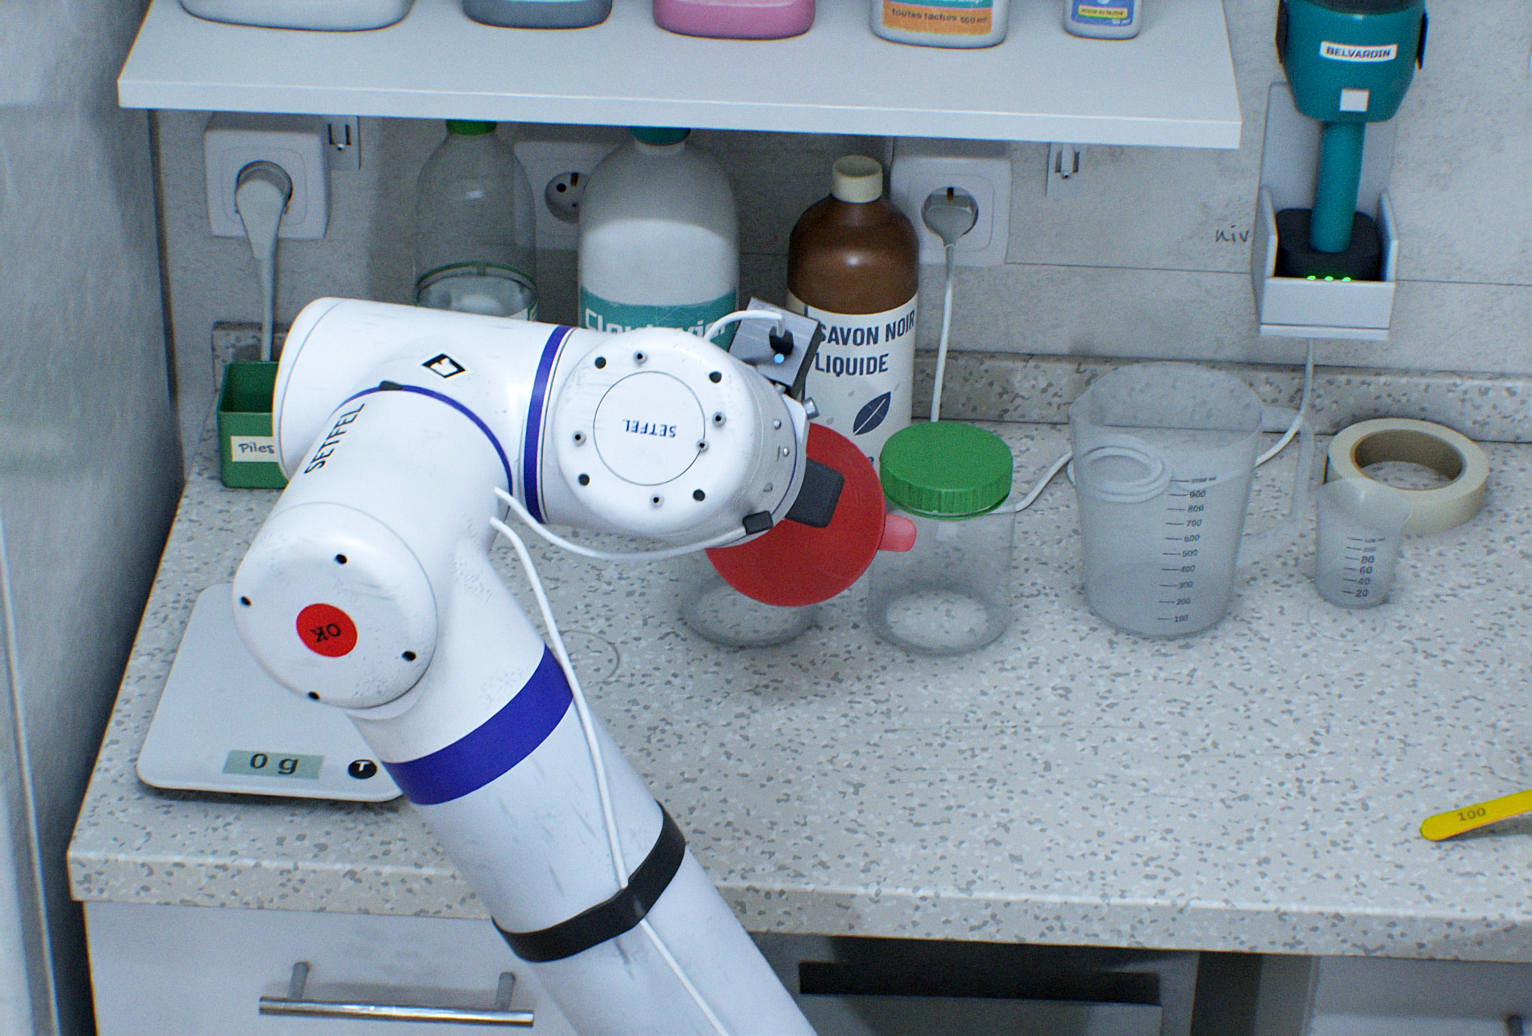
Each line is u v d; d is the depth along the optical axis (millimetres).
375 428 1713
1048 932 2159
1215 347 2578
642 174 2344
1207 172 2502
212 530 2460
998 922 2157
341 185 2537
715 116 2216
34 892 2210
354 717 1707
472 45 2271
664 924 1748
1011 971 2901
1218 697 2320
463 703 1687
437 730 1690
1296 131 2471
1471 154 2485
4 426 2059
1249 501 2517
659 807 1780
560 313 2586
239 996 2243
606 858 1729
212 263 2576
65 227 2198
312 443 1788
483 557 1710
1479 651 2369
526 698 1702
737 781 2235
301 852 2166
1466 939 2149
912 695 2315
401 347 1784
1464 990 2197
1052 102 2220
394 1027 2251
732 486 1722
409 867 2157
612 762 1741
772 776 2240
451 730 1690
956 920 2157
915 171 2465
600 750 1735
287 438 1793
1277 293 2448
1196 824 2207
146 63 2241
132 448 2437
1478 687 2335
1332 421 2586
